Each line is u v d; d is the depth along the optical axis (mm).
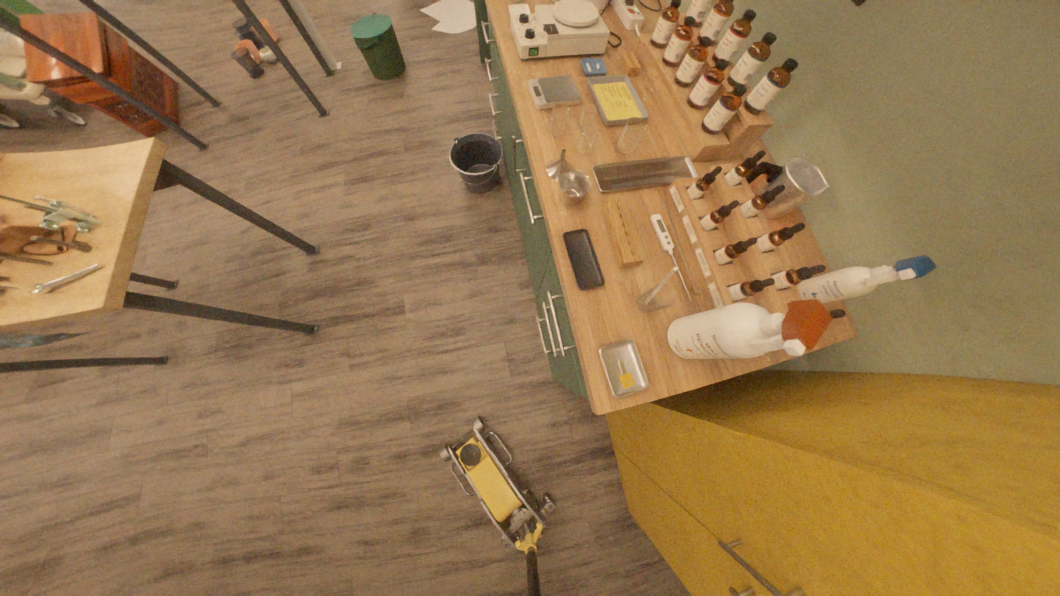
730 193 518
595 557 1134
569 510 1187
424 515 1159
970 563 193
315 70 1897
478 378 1332
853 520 266
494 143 1467
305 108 1780
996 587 186
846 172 493
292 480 1167
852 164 479
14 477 1112
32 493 1095
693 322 434
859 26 412
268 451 1194
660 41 640
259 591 1028
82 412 1190
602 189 592
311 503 1145
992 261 340
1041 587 172
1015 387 327
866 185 464
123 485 1110
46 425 1170
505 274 1479
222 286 1406
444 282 1456
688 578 685
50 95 1788
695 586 650
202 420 1211
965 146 342
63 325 1308
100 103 1453
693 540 638
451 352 1360
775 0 524
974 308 361
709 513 557
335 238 1505
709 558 573
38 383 1222
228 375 1279
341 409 1266
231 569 1044
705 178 509
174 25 2081
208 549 1059
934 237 386
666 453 727
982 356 362
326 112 1762
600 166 603
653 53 653
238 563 1052
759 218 505
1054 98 294
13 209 586
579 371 645
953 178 356
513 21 685
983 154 331
